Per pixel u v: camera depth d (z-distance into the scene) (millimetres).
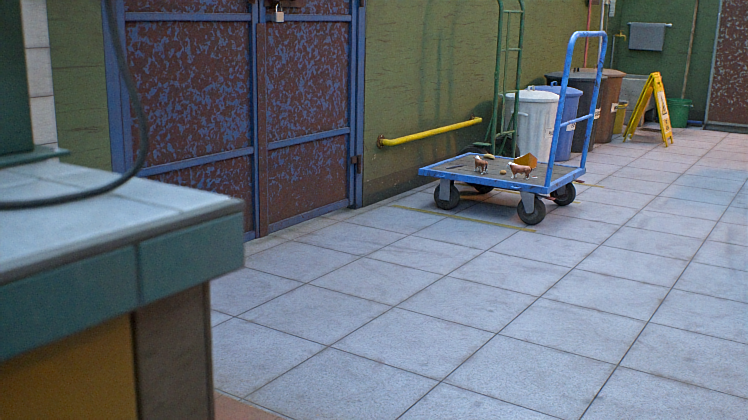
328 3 3493
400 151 4226
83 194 480
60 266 385
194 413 540
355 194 3912
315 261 3106
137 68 2614
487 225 3697
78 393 448
